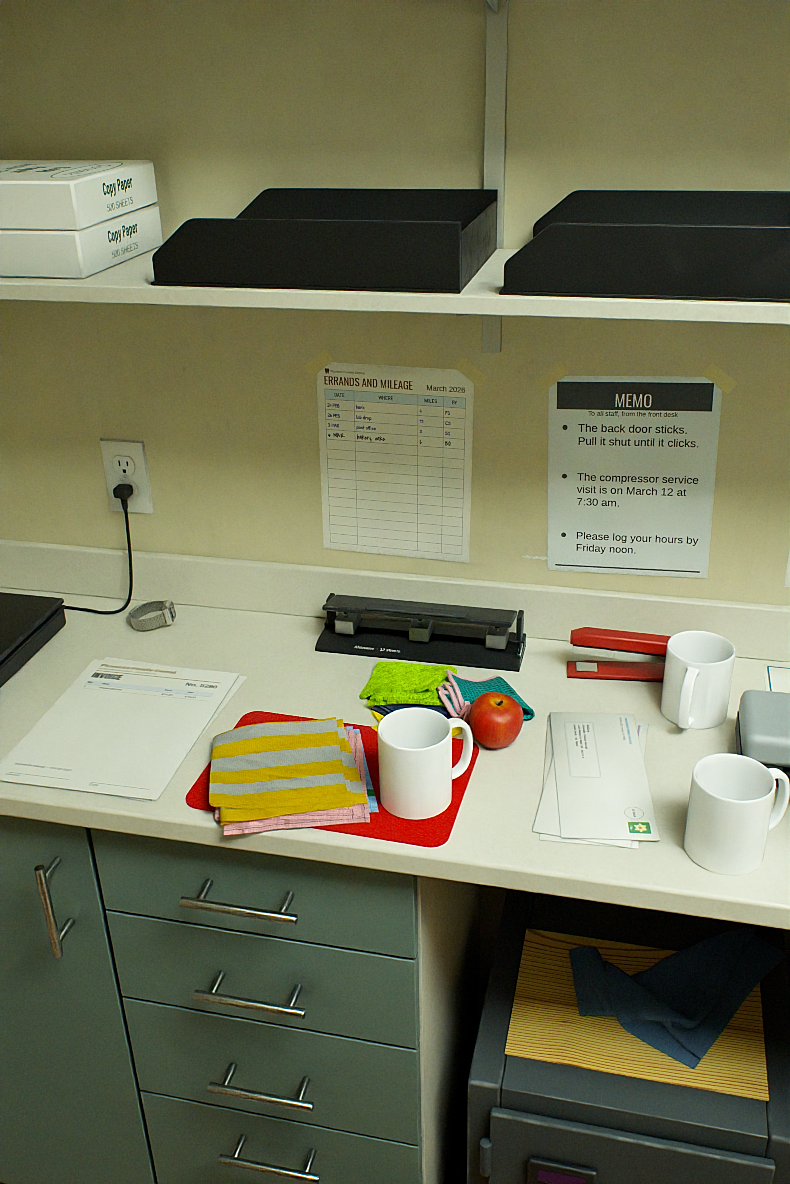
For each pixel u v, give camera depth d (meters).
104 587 1.689
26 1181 1.663
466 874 1.149
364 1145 1.433
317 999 1.327
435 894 1.344
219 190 1.387
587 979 1.540
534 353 1.388
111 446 1.589
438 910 1.378
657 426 1.393
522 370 1.401
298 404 1.495
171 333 1.492
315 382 1.475
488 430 1.449
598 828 1.174
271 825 1.192
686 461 1.404
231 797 1.217
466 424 1.451
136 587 1.675
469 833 1.180
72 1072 1.510
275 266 1.135
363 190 1.316
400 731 1.232
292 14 1.274
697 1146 1.358
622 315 1.068
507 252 1.303
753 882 1.103
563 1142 1.397
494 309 1.094
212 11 1.293
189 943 1.335
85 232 1.206
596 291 1.071
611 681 1.447
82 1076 1.509
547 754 1.302
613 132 1.251
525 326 1.375
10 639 1.491
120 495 1.592
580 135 1.261
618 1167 1.394
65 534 1.685
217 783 1.235
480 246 1.201
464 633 1.531
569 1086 1.401
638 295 1.064
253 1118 1.462
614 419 1.401
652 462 1.415
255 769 1.266
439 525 1.528
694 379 1.355
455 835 1.178
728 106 1.212
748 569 1.452
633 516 1.455
